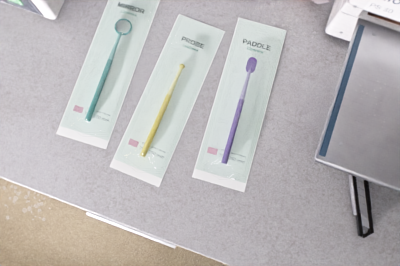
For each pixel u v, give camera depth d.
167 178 0.515
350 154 0.446
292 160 0.520
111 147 0.523
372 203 0.500
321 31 0.558
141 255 1.366
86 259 1.363
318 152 0.446
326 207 0.508
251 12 0.563
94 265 1.359
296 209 0.508
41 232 1.380
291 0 0.567
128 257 1.365
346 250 0.498
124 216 0.505
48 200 1.403
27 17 0.560
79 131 0.526
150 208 0.507
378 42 0.474
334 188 0.513
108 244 1.373
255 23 0.559
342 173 0.517
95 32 0.556
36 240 1.375
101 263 1.360
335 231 0.502
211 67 0.546
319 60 0.549
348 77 0.461
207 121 0.531
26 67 0.545
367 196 0.502
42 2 0.499
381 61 0.469
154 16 0.561
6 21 0.559
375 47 0.472
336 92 0.461
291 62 0.548
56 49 0.551
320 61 0.549
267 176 0.516
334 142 0.449
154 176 0.515
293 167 0.519
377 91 0.461
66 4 0.565
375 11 0.447
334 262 0.495
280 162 0.520
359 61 0.469
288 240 0.500
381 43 0.474
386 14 0.446
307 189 0.513
